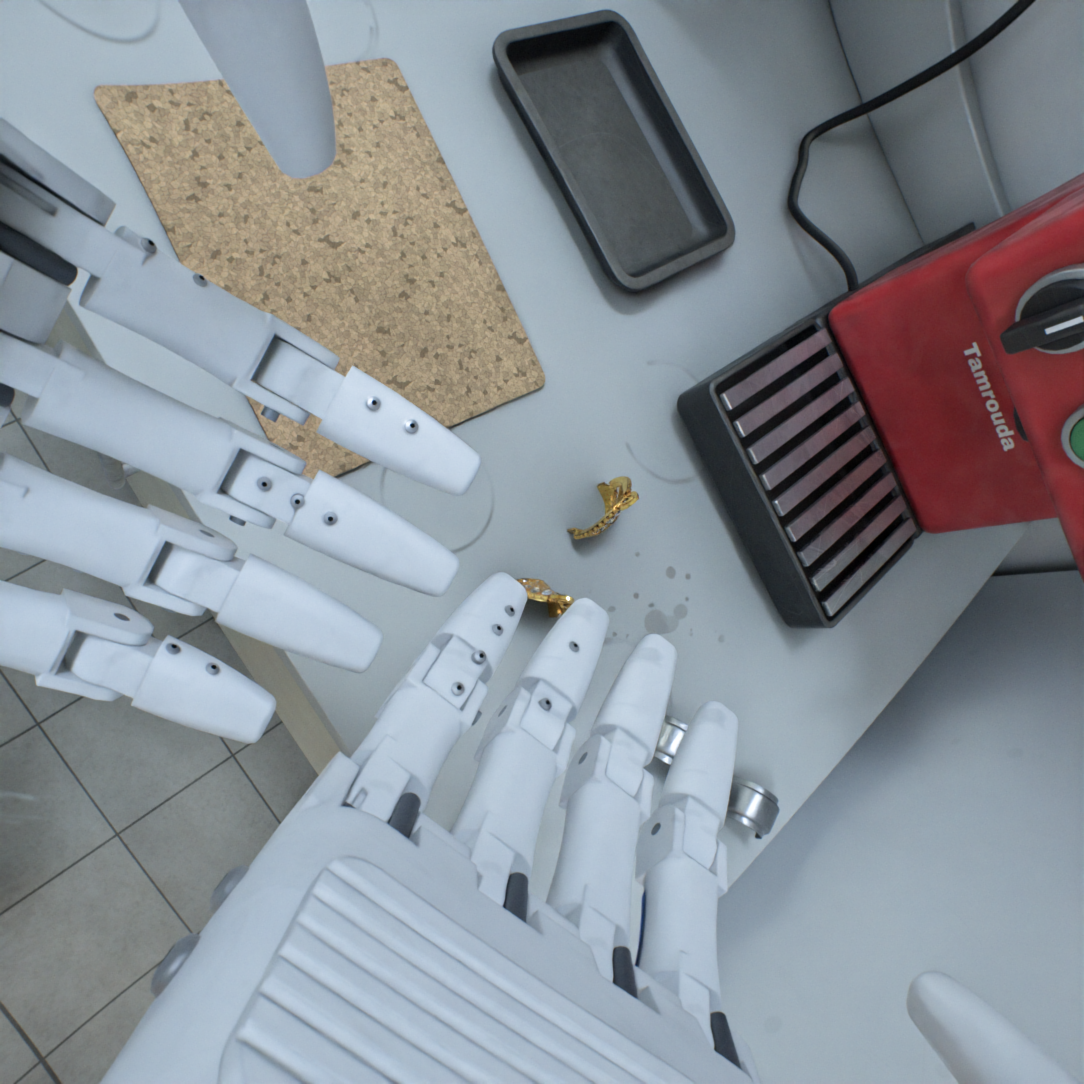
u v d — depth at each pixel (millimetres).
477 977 66
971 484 407
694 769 153
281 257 319
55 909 981
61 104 285
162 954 1037
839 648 470
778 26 503
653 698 159
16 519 105
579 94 407
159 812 1055
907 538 445
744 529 418
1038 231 249
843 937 390
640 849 145
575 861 119
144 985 1023
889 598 499
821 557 452
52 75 286
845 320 416
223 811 1098
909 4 499
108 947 1006
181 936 1051
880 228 537
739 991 394
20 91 281
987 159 507
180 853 1063
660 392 418
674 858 134
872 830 453
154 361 293
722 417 386
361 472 331
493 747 129
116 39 297
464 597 349
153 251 104
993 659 541
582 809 131
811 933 404
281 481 129
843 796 497
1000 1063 101
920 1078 309
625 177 417
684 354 429
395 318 342
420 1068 52
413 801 101
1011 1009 316
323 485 131
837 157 521
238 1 72
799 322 445
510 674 357
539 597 331
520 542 366
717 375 392
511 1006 65
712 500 430
